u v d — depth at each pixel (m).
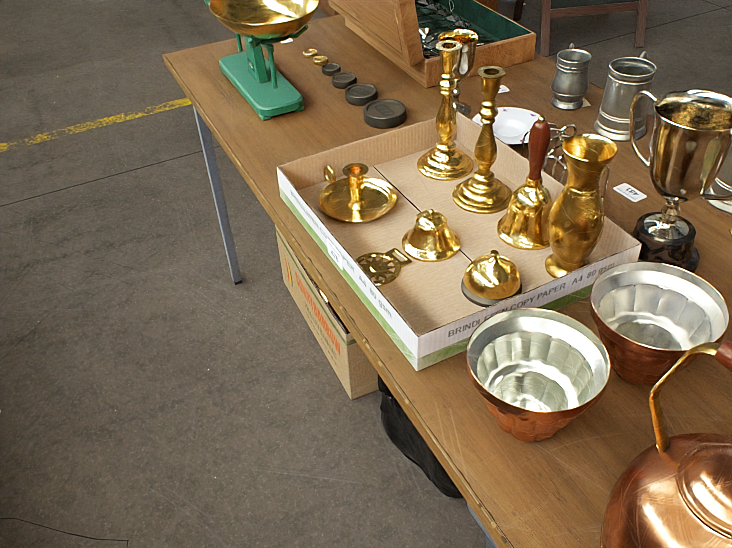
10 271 2.237
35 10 4.116
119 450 1.686
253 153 1.315
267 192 1.212
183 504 1.566
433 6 1.767
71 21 3.947
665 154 0.888
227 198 2.499
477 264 0.961
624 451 0.779
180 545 1.491
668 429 0.798
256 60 1.454
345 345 1.645
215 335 1.971
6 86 3.318
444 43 1.107
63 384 1.857
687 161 0.874
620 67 1.276
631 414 0.817
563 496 0.740
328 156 1.194
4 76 3.409
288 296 2.082
